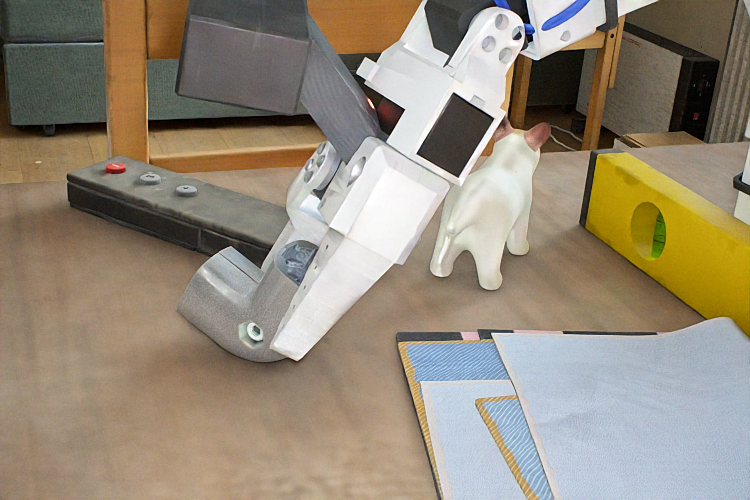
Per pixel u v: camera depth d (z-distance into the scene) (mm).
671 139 2768
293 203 457
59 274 540
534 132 586
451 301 544
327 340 497
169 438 416
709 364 481
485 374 469
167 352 476
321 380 464
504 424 429
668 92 2943
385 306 534
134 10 871
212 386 453
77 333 486
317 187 451
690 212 550
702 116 2920
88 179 605
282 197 660
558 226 649
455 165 416
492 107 413
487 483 395
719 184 743
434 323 521
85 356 468
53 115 2906
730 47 2734
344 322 515
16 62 2811
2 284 525
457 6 417
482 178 552
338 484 397
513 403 444
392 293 548
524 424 429
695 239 548
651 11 3268
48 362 461
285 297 444
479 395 451
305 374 468
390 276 566
